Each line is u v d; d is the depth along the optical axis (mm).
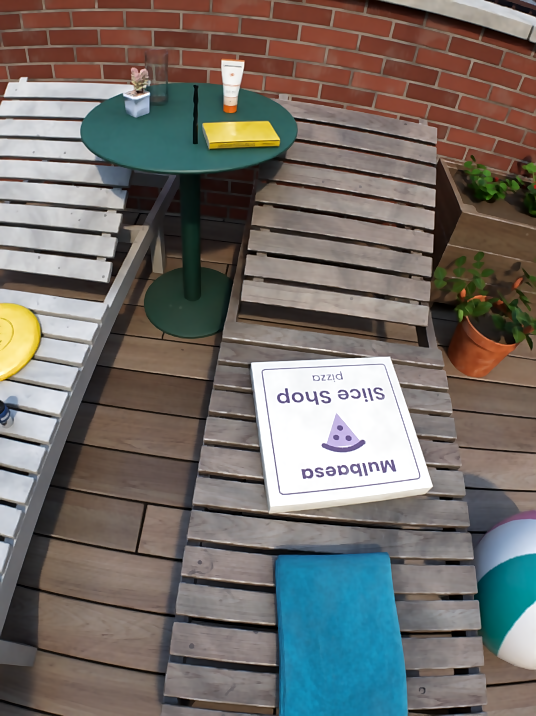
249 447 1013
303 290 1284
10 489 863
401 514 940
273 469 927
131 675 928
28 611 977
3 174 1270
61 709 850
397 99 1548
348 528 910
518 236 1489
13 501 852
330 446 975
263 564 846
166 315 1612
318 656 703
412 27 1334
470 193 1602
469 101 1515
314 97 1574
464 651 766
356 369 1115
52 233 1264
